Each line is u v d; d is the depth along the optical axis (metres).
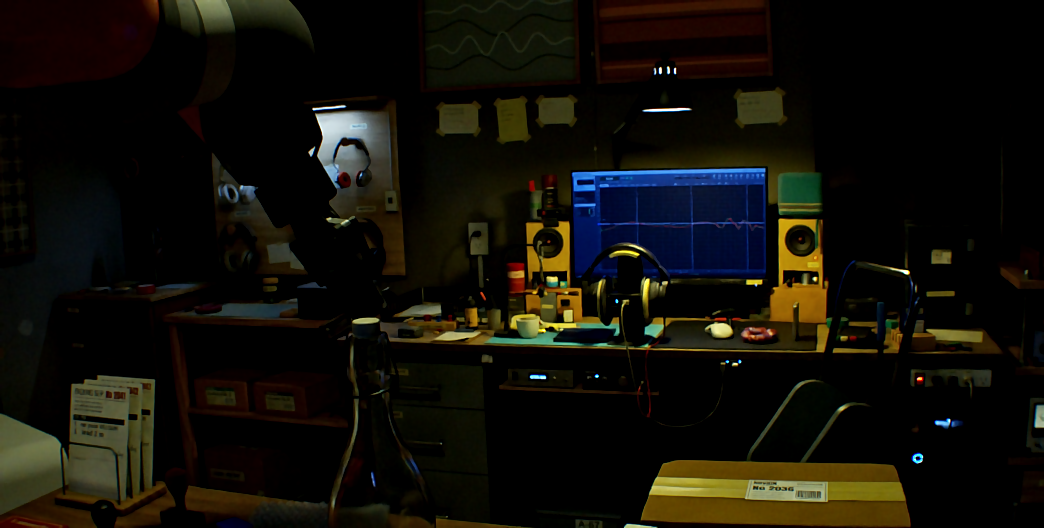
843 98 2.781
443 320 2.886
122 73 0.578
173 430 3.362
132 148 3.718
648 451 3.198
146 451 1.141
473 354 2.718
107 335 3.344
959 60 2.662
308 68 0.877
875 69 2.735
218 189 3.461
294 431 3.647
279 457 3.360
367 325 0.720
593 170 2.854
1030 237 2.380
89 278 3.595
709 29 2.872
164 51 0.645
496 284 3.286
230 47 0.741
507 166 3.213
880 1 2.720
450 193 3.292
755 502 0.807
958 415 2.588
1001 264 2.521
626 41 2.962
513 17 3.067
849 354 2.305
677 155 3.026
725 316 2.828
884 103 2.755
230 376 3.349
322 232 0.903
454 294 3.205
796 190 2.688
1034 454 2.282
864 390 2.309
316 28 3.369
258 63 0.841
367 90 3.338
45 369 3.343
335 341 3.525
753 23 2.831
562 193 3.165
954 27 2.659
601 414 3.228
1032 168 2.657
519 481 2.996
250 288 3.616
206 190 3.621
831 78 2.808
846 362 2.467
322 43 3.370
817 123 2.836
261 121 0.859
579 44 3.006
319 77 3.392
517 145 3.191
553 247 2.920
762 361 2.376
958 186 2.732
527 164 3.189
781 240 2.722
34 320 3.292
